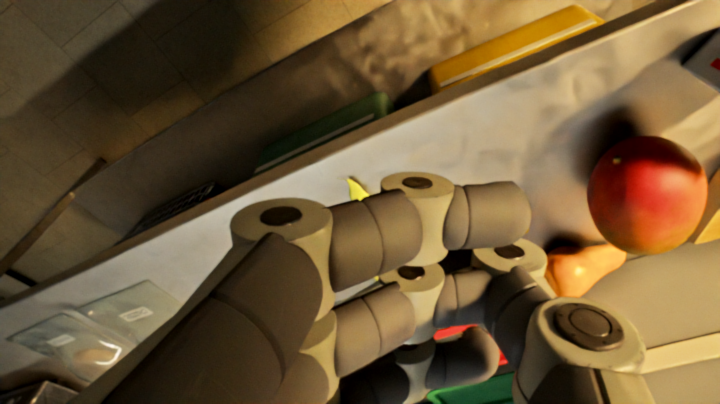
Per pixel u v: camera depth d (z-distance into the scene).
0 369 0.762
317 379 0.086
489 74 0.353
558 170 0.403
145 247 0.488
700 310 0.418
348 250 0.087
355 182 0.415
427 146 0.384
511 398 0.639
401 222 0.096
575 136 0.375
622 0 0.887
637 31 0.303
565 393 0.075
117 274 0.529
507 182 0.114
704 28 0.300
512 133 0.373
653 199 0.313
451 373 0.129
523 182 0.415
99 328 0.638
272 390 0.057
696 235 0.440
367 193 0.425
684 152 0.316
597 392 0.072
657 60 0.319
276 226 0.081
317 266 0.082
